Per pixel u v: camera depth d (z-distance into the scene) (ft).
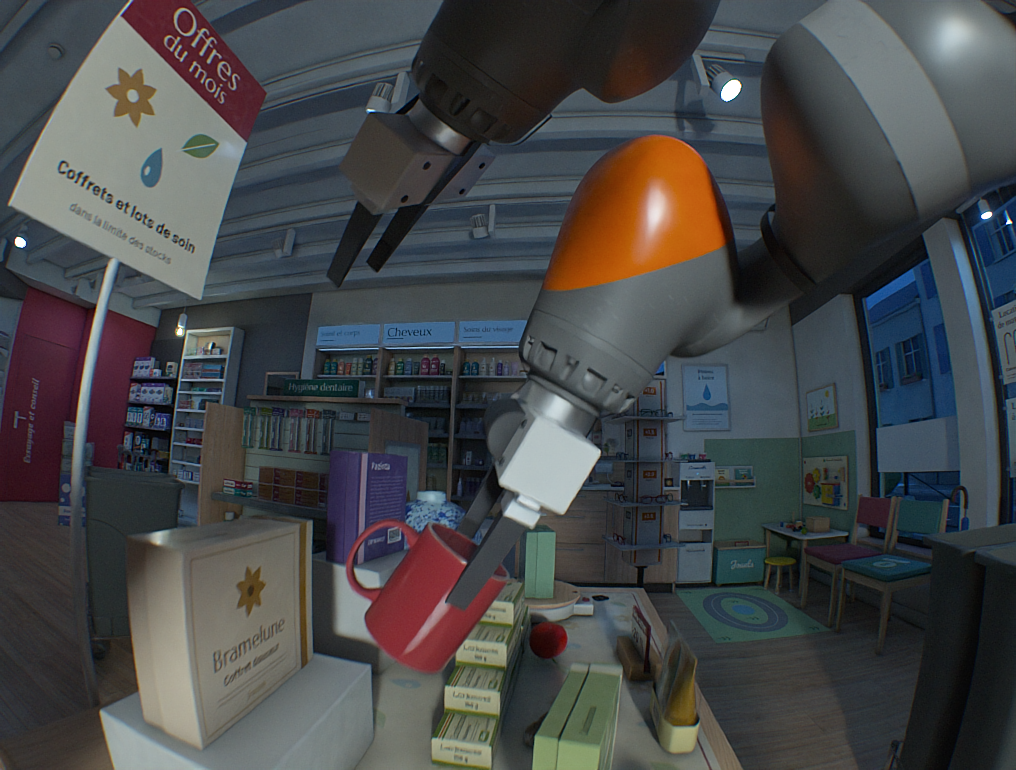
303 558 1.238
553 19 0.598
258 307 15.815
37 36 3.050
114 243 1.185
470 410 13.516
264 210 9.685
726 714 4.420
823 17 0.435
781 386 12.184
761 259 0.919
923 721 1.904
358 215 0.973
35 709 2.243
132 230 1.261
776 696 4.603
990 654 1.387
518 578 2.922
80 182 0.985
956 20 0.269
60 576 5.927
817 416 10.722
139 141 1.204
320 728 0.866
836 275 9.596
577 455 0.850
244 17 4.294
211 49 1.440
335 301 15.210
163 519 5.178
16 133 4.758
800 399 11.889
